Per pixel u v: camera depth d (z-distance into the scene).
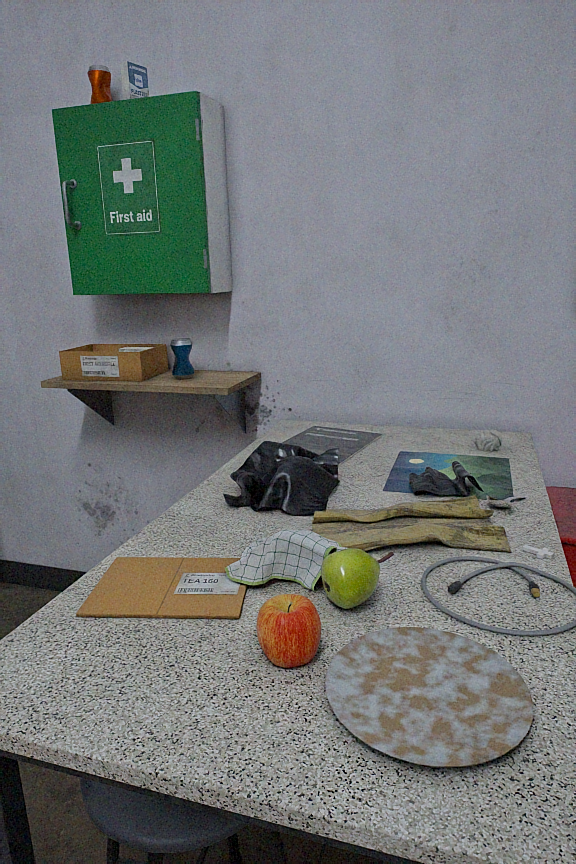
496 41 1.412
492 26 1.407
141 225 1.624
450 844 0.469
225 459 1.926
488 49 1.421
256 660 0.696
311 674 0.670
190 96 1.495
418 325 1.634
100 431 2.048
